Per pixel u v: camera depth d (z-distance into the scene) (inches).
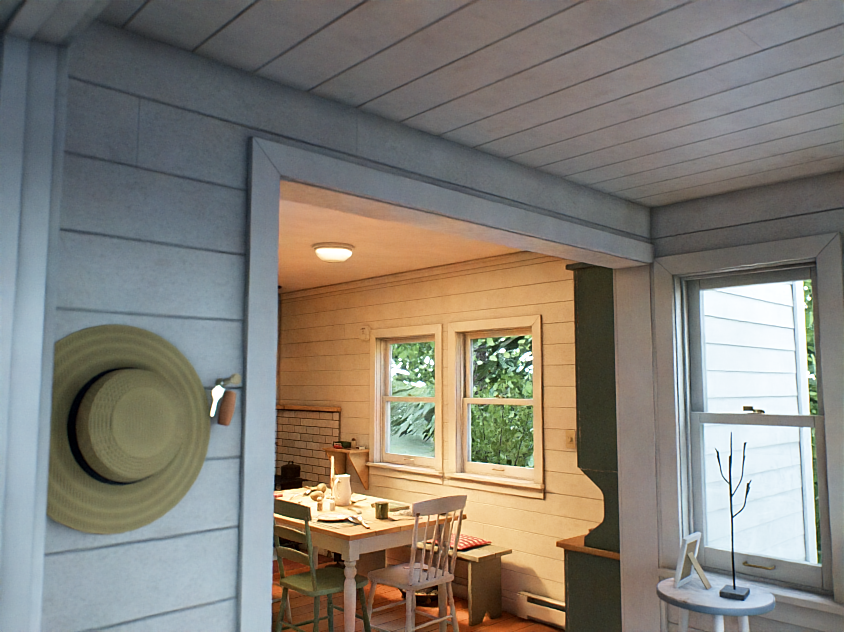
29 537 37.55
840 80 61.09
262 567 56.50
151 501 49.70
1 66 37.92
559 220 87.92
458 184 76.66
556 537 179.34
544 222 85.73
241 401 57.02
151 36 53.43
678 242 101.56
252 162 58.43
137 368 49.17
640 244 101.25
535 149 79.04
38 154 39.14
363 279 243.36
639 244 101.06
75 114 49.71
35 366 38.31
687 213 100.85
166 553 52.01
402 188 69.90
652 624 99.85
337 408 248.04
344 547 149.56
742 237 94.87
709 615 94.83
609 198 97.66
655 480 100.94
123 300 51.11
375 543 154.50
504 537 191.46
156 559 51.47
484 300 202.49
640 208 103.36
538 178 86.68
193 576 53.29
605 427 115.71
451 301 212.29
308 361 266.20
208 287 55.73
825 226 87.44
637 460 103.20
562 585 176.88
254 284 57.76
